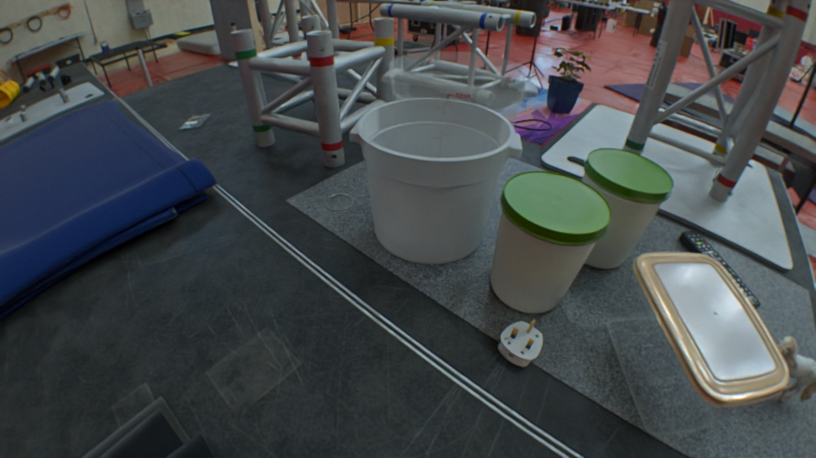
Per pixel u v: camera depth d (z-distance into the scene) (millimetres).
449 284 497
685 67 5180
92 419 316
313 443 325
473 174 417
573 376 378
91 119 1013
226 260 535
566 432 329
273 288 491
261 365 394
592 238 344
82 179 680
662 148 866
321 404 359
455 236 491
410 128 585
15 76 5055
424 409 356
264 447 319
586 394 359
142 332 420
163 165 711
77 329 412
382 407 358
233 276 508
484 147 554
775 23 427
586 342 414
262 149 849
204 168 651
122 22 6446
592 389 364
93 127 946
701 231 592
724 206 645
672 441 303
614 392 358
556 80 999
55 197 621
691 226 604
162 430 314
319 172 754
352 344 421
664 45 599
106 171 705
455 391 372
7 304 404
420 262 526
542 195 392
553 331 430
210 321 442
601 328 430
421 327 441
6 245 483
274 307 464
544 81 3521
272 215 630
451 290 488
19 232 523
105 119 993
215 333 427
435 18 1041
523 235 371
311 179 731
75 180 677
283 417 346
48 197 622
